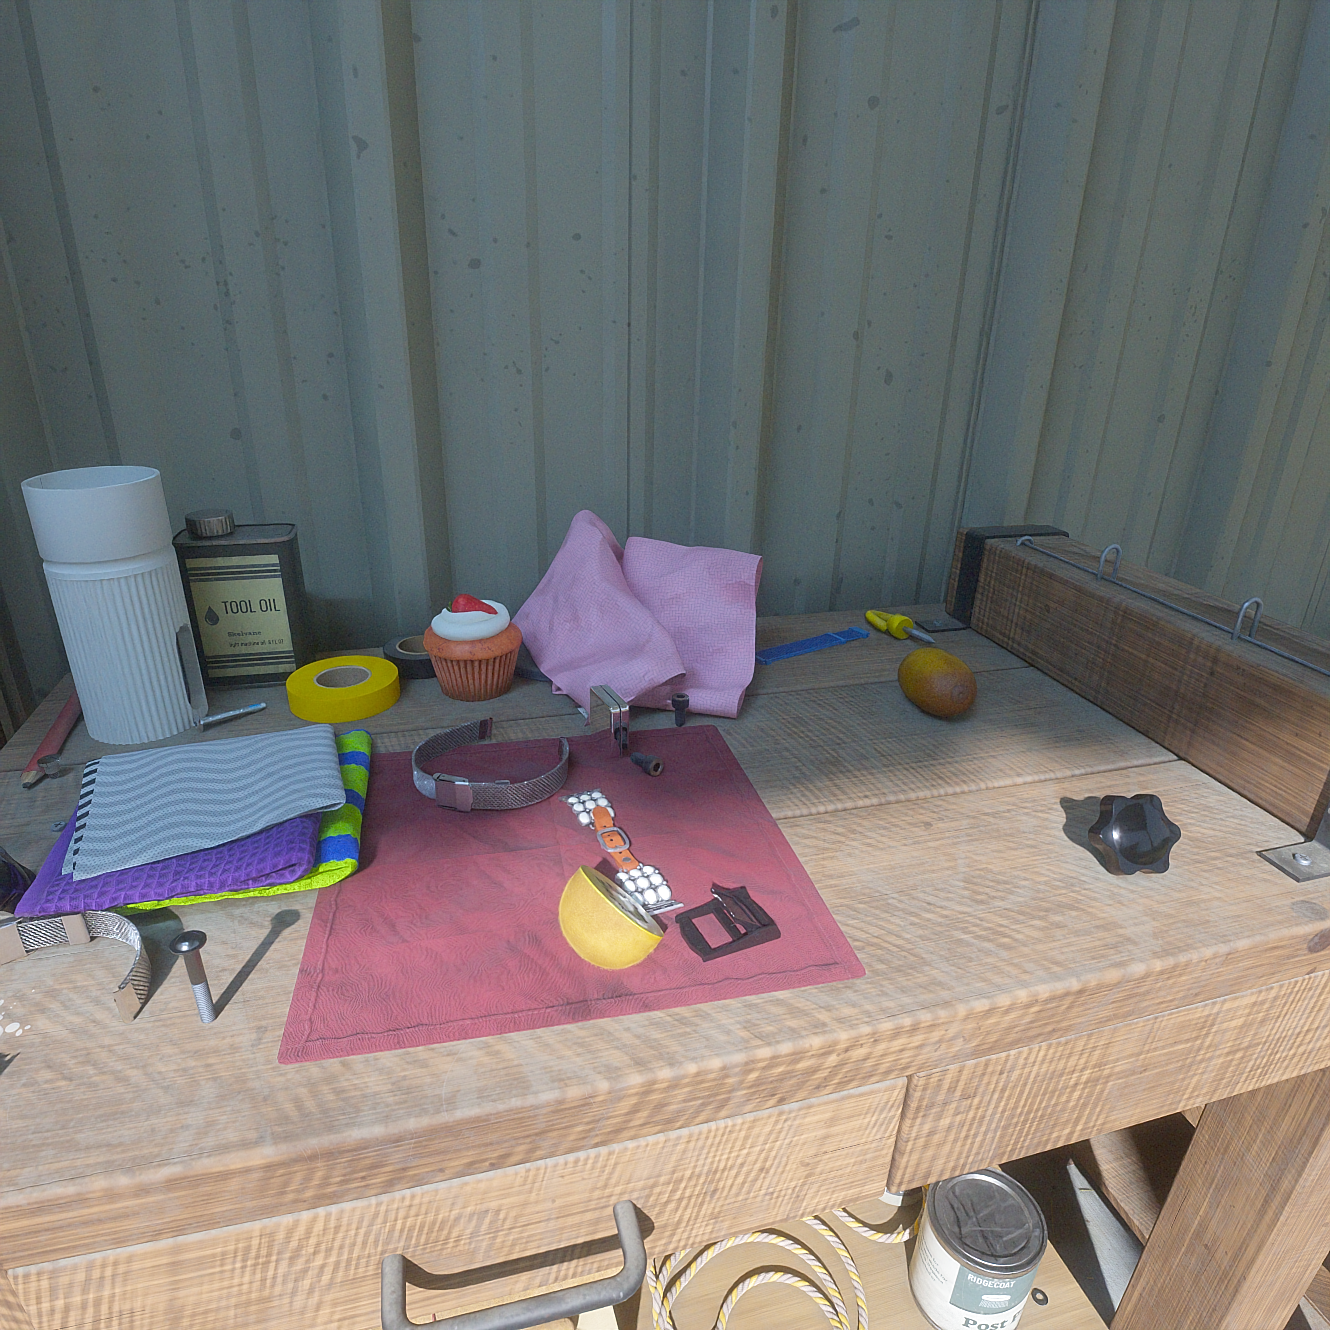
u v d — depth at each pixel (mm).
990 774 575
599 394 760
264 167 628
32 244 610
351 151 614
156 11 576
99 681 568
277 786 485
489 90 643
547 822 511
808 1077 374
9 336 621
